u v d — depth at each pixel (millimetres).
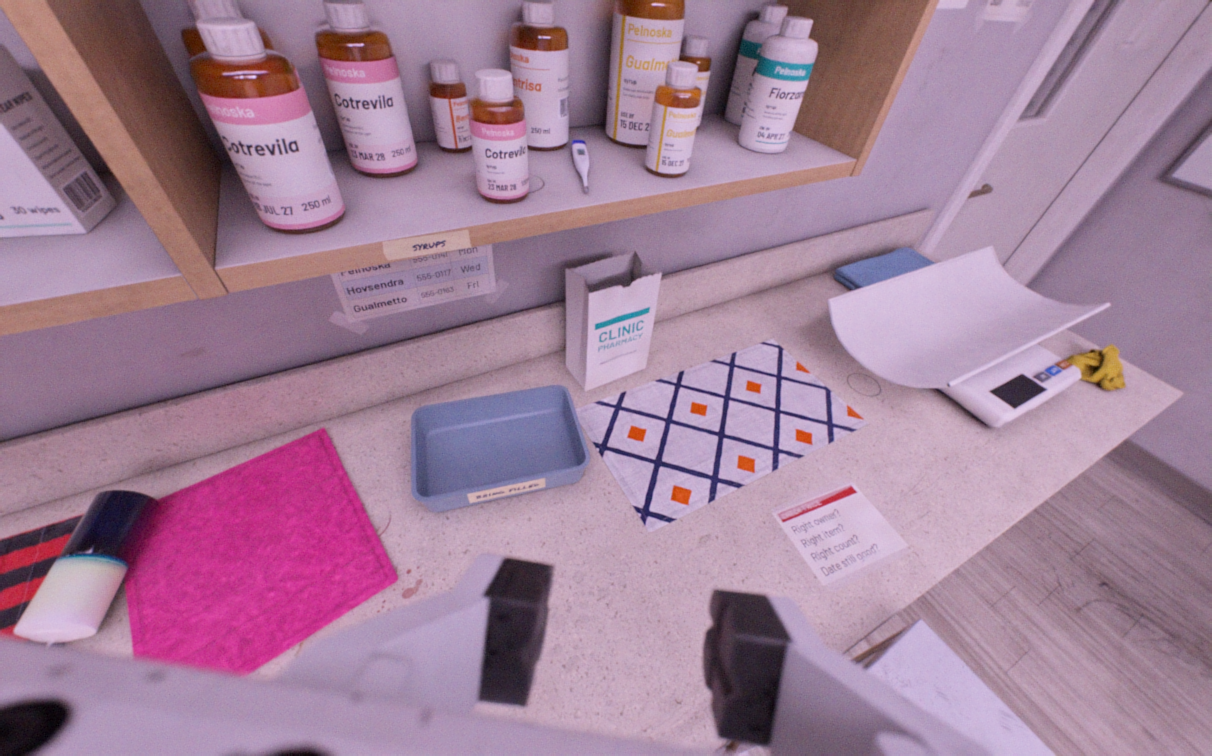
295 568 537
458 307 702
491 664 74
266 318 578
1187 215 1608
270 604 508
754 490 661
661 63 496
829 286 1062
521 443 688
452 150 504
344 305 614
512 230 420
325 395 664
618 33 488
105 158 264
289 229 361
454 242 400
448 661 67
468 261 659
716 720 75
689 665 499
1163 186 1636
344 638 58
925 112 928
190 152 364
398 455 660
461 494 569
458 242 402
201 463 629
